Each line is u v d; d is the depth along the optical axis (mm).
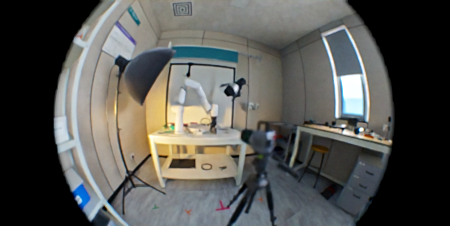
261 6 800
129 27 449
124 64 467
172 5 710
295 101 1793
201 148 1844
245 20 1241
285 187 973
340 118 773
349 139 397
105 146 482
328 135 689
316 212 358
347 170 462
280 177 1227
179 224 450
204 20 1273
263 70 1998
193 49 1458
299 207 553
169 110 1564
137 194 601
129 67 469
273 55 2036
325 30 579
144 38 897
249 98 1975
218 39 1690
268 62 2014
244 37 1815
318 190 668
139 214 360
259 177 362
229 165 1342
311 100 1376
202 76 1642
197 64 1325
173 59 1474
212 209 719
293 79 1788
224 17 1203
